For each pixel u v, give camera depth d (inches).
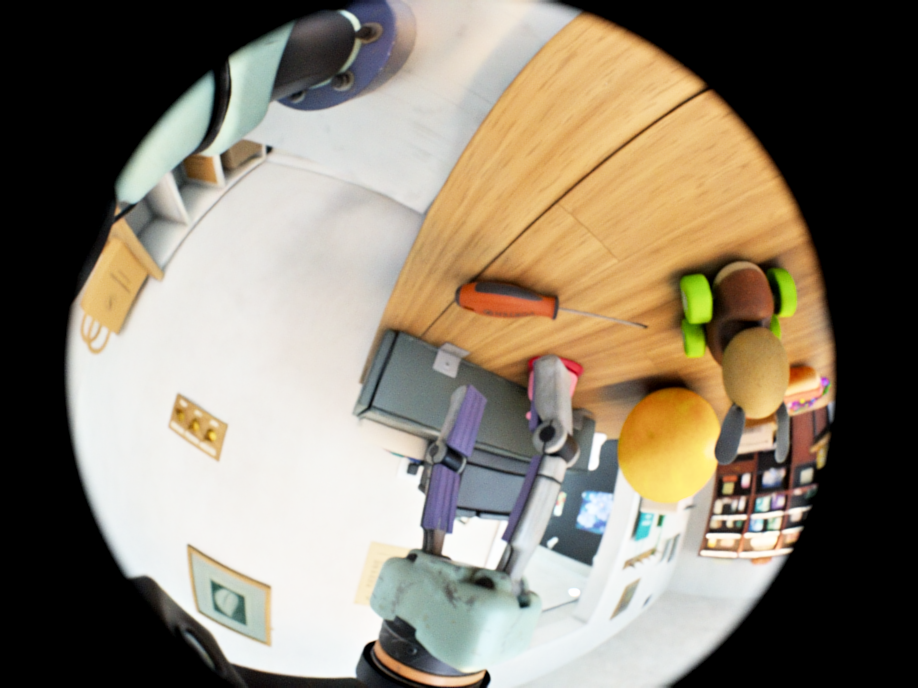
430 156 8.39
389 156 8.60
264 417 23.33
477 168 3.73
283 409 24.57
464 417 4.72
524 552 2.23
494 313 6.67
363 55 2.64
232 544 16.95
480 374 13.11
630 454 8.13
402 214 36.87
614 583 42.26
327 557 22.25
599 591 40.29
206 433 18.70
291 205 28.77
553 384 3.50
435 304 8.92
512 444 13.07
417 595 2.05
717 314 3.24
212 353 21.29
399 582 2.34
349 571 22.78
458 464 4.43
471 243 5.76
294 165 29.26
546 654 29.12
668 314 5.23
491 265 6.31
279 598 17.14
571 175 3.22
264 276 25.85
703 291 3.18
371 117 6.46
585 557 133.03
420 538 27.68
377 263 33.21
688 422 6.15
